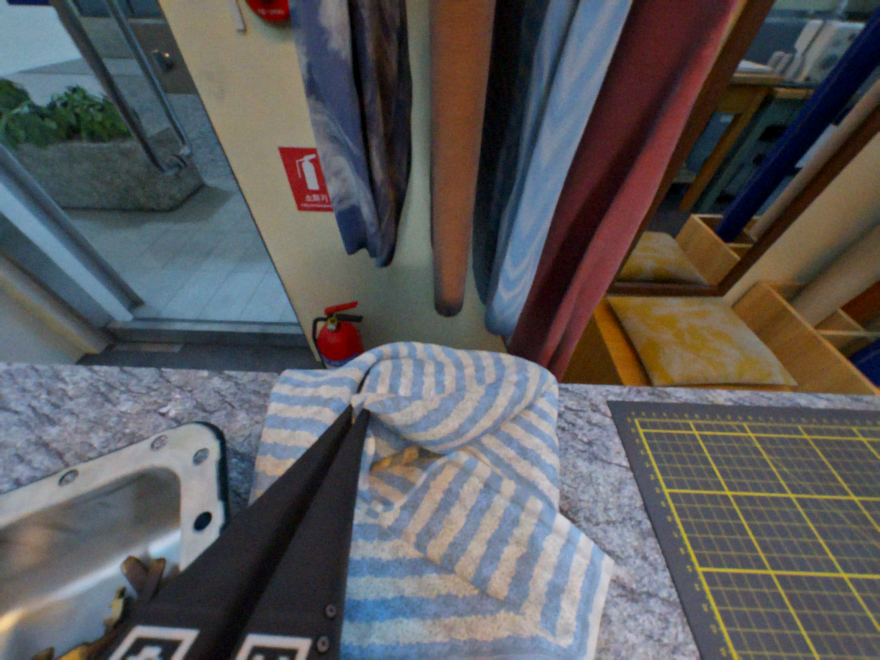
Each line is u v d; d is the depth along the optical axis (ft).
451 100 0.723
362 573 0.692
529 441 0.863
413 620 0.650
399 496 0.672
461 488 0.760
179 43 1.987
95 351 4.480
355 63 0.897
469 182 0.879
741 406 1.000
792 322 2.893
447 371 0.983
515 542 0.697
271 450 0.783
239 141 2.398
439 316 3.762
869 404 1.023
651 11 0.811
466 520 0.723
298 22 0.619
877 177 2.469
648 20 0.824
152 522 0.719
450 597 0.676
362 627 0.641
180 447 0.625
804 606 0.679
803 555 0.740
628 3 0.548
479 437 0.764
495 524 0.717
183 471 0.595
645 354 2.717
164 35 2.134
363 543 0.730
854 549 0.750
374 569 0.700
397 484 0.711
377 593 0.675
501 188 1.183
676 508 0.801
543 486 0.783
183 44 1.990
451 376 0.976
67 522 0.602
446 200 0.907
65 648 0.619
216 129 2.342
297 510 0.361
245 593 0.265
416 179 2.575
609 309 3.322
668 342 2.676
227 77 2.109
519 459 0.835
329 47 0.616
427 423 0.636
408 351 1.080
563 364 1.536
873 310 2.827
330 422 0.820
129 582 0.670
